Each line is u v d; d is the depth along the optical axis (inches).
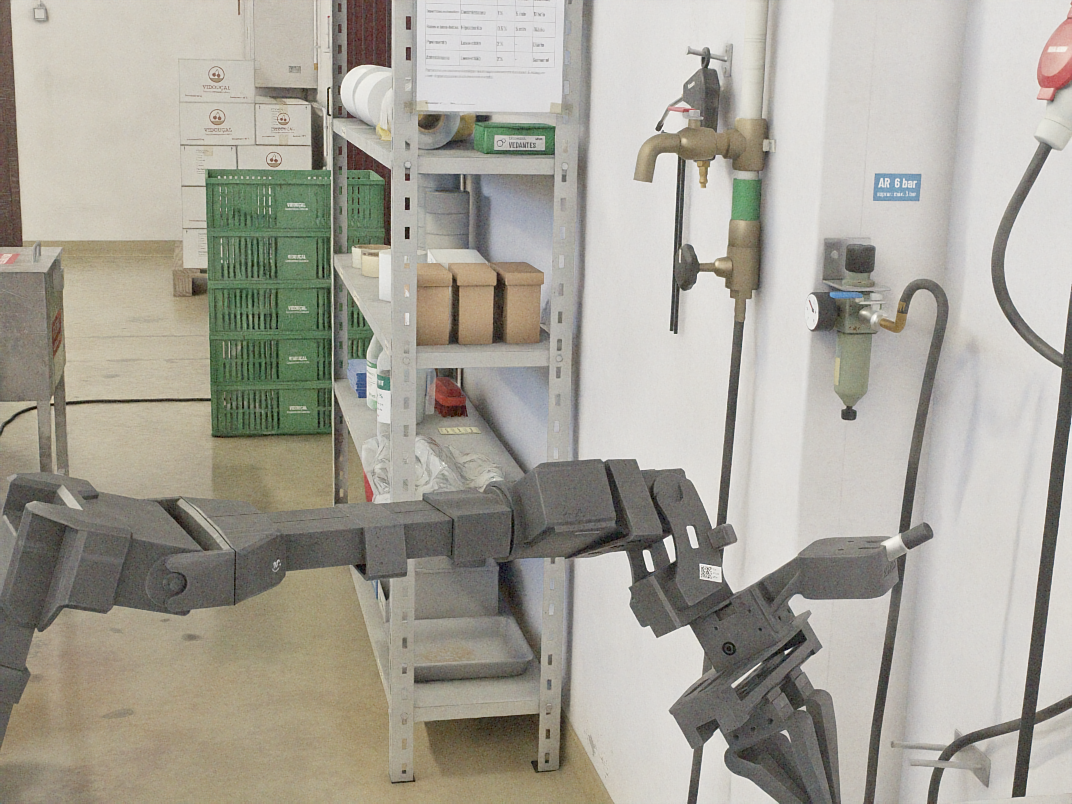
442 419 141.77
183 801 109.39
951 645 67.66
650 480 35.09
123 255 382.13
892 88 65.03
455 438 135.02
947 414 67.52
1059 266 58.38
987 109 63.45
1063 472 47.70
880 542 33.92
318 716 123.75
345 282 141.90
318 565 31.29
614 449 100.30
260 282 206.07
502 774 114.68
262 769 114.50
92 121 374.40
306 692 128.26
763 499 72.59
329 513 32.42
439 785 112.73
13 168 372.86
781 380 69.95
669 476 35.24
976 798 65.76
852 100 64.74
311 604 148.38
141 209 381.54
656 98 89.18
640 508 33.86
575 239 109.48
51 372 151.26
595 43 102.63
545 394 120.43
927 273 67.31
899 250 66.79
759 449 72.96
